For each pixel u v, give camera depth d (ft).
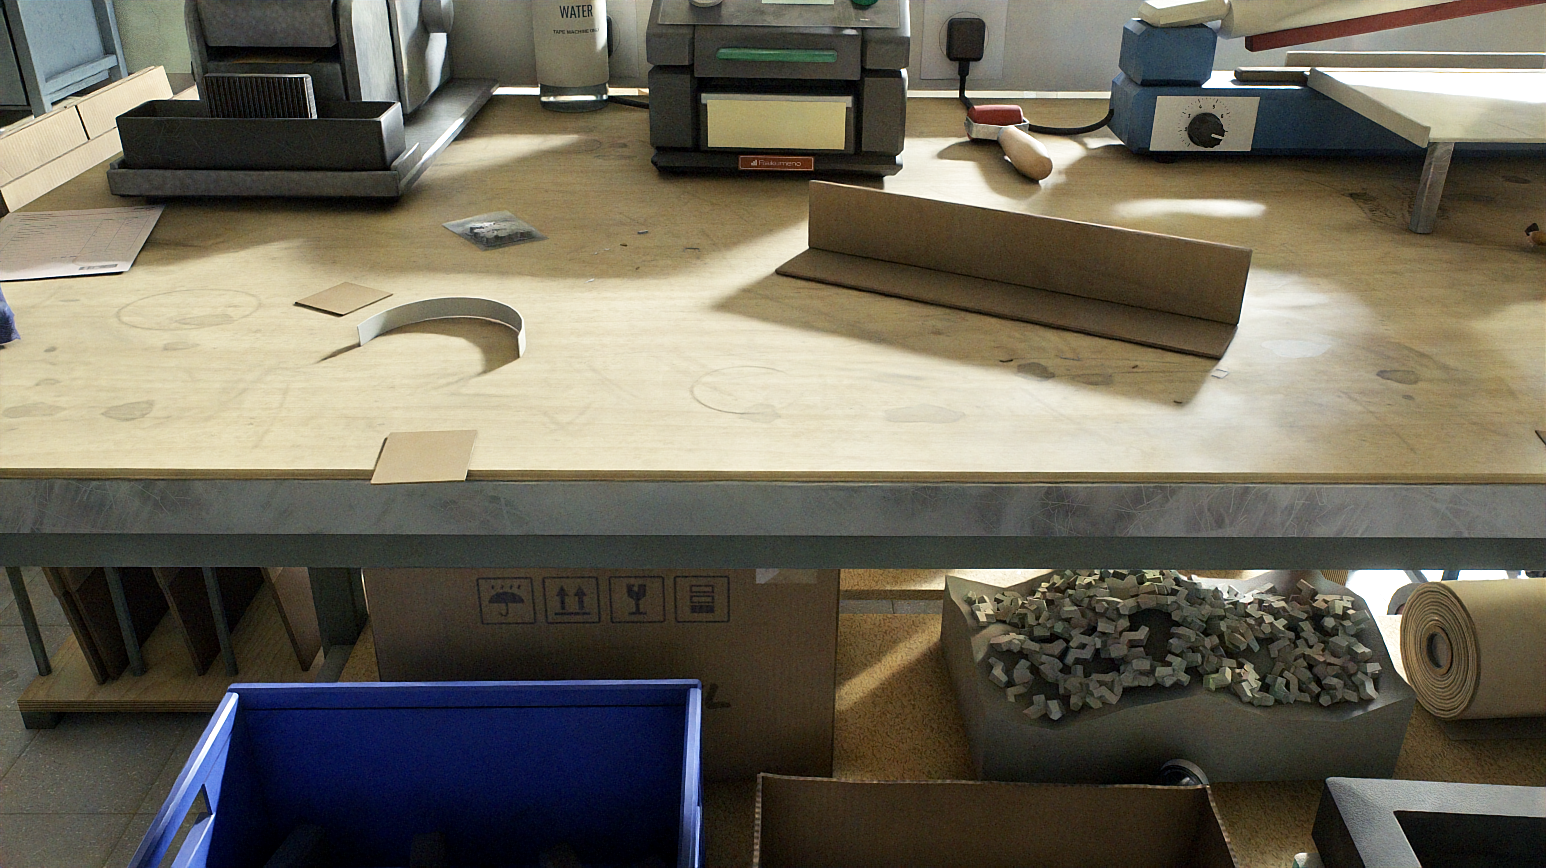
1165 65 3.395
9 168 5.412
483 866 3.790
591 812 3.710
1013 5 4.110
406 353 2.273
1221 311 2.391
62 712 5.735
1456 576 5.913
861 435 2.000
